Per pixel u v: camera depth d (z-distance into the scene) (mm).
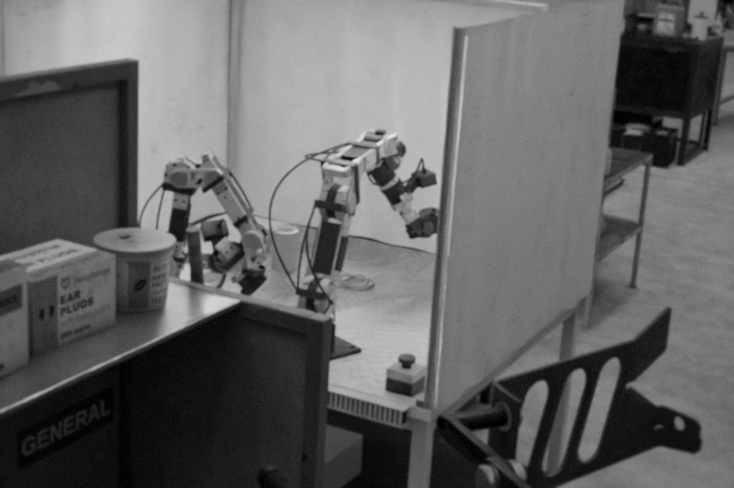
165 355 2148
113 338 1831
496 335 2909
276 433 2065
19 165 1878
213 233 3163
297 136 3949
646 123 10376
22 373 1687
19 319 1680
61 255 1832
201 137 3934
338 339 3016
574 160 3184
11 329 1669
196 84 3856
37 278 1725
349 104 3831
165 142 3764
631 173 8793
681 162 9115
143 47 3579
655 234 7248
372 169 3094
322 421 2016
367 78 3793
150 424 2202
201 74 3869
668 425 2151
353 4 3749
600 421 4641
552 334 5517
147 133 3666
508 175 2787
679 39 9105
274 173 4019
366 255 3735
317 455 2024
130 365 2192
